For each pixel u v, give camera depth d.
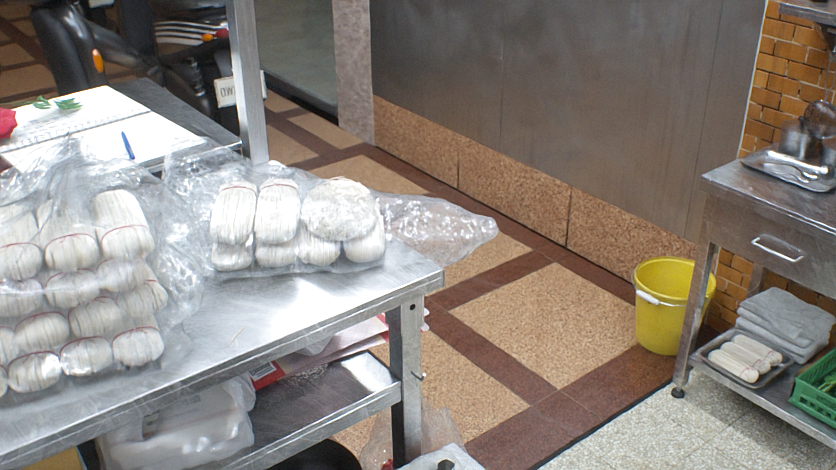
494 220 3.781
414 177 4.187
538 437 2.547
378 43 4.200
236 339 1.018
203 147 1.467
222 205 1.174
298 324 1.046
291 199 1.194
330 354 1.311
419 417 1.325
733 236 2.310
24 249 0.923
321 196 1.180
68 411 0.902
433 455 1.313
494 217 3.807
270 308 1.077
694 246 2.989
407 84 4.109
